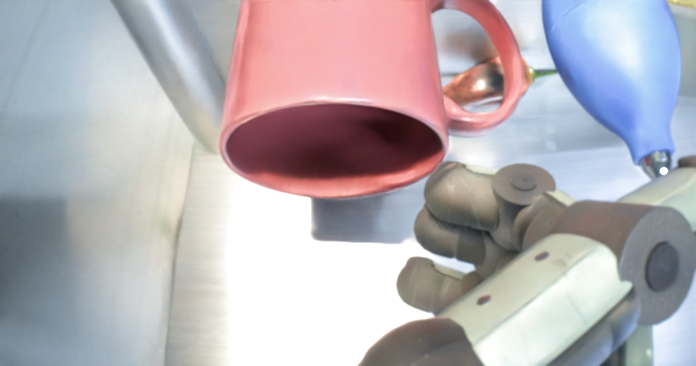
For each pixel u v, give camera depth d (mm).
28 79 453
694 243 60
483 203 104
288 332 273
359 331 272
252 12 175
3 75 457
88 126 419
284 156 205
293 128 215
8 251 346
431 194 111
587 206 70
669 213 60
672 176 72
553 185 102
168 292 332
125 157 400
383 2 167
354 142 216
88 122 422
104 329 313
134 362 300
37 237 355
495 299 58
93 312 321
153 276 339
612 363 61
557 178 326
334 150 214
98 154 402
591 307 54
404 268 129
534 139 345
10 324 310
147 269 342
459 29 273
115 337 310
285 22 161
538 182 103
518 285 59
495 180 106
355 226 313
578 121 352
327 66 147
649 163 161
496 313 55
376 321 276
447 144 164
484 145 345
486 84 275
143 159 399
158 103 433
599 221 64
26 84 450
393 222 314
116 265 344
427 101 155
